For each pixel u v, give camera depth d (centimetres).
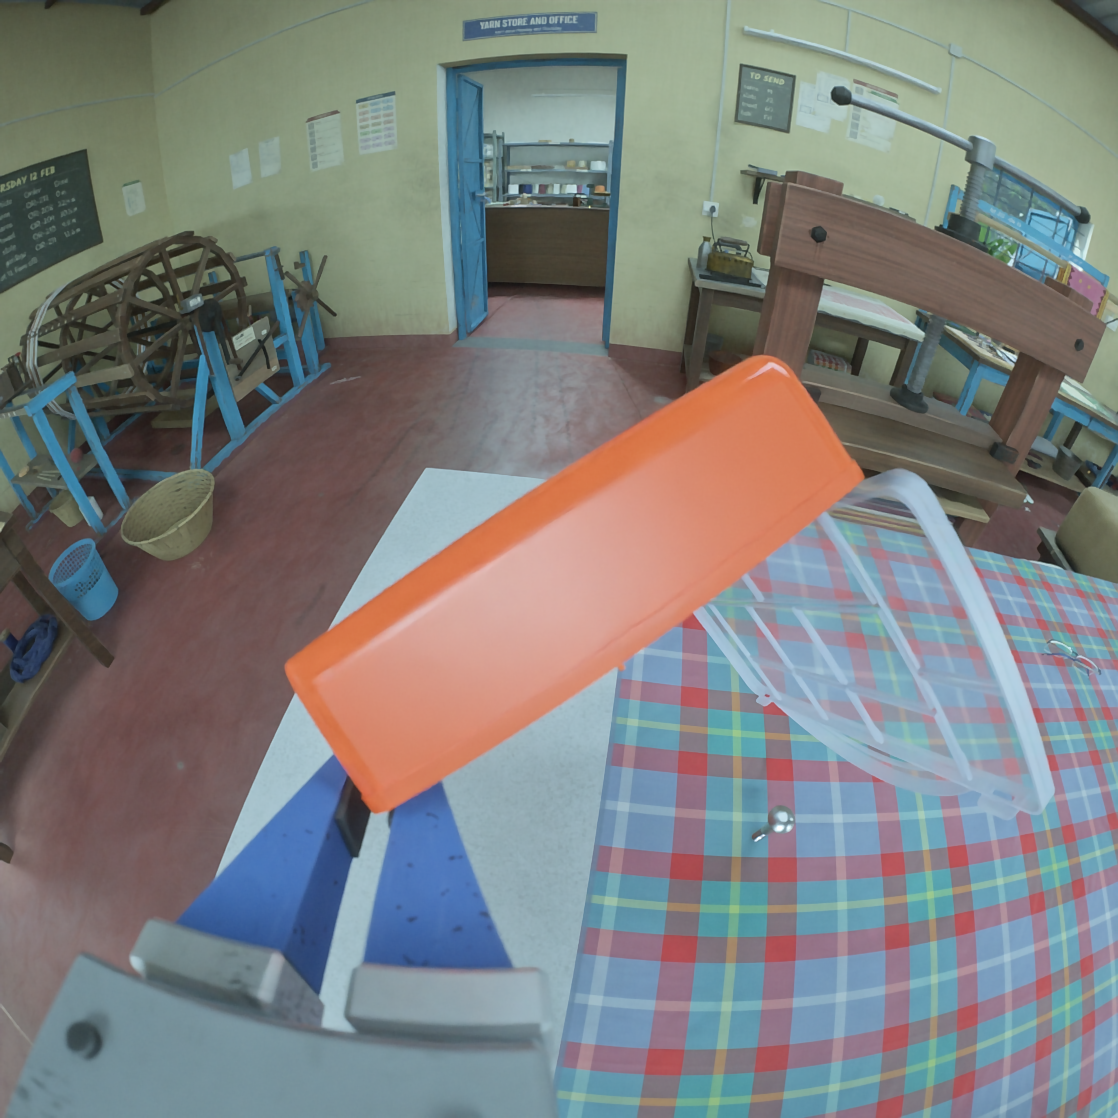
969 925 28.1
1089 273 162.1
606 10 148.6
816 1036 24.0
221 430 247.4
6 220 103.3
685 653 52.6
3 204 94.6
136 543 146.3
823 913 32.1
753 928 31.9
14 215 107.5
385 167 231.5
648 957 30.7
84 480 216.2
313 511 191.1
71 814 86.0
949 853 34.0
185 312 157.7
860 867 34.7
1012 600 59.1
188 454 229.2
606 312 313.6
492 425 241.4
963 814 36.7
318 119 202.8
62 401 206.4
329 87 186.2
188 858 89.3
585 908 33.8
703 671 51.0
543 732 45.7
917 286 64.1
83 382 152.2
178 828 94.4
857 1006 25.2
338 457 220.6
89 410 212.6
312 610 153.7
